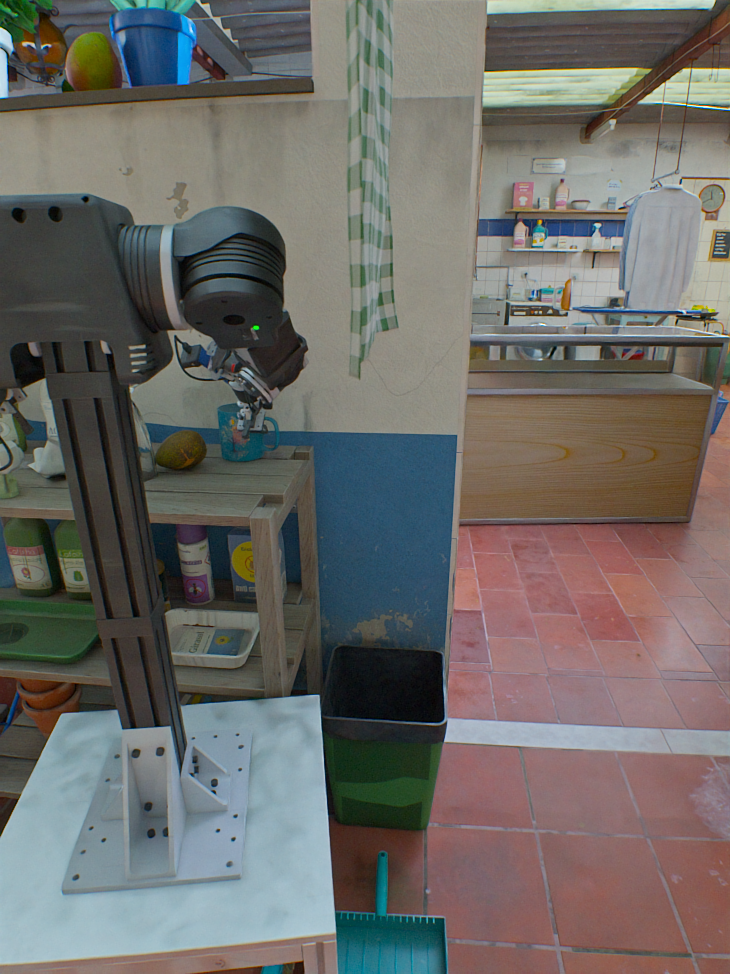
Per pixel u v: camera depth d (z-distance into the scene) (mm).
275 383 714
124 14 1023
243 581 1248
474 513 2757
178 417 1236
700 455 2654
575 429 2607
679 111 5161
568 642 1903
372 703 1391
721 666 1771
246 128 1016
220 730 911
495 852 1209
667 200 3718
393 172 1022
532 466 2671
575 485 2710
